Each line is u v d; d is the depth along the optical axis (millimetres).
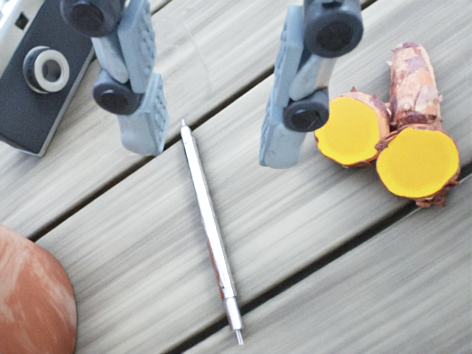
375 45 203
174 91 246
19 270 178
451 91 179
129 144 123
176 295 196
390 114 161
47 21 249
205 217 195
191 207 211
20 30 235
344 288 167
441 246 158
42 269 200
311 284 172
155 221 217
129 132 118
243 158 210
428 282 155
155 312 197
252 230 193
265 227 191
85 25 86
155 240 213
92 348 204
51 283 200
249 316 178
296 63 91
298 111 102
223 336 179
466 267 151
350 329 160
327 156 180
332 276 170
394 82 172
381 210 173
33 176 269
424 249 160
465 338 143
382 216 172
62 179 257
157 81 117
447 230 159
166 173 226
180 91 244
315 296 170
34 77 242
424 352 147
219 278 180
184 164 223
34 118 258
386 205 172
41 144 267
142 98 112
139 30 93
